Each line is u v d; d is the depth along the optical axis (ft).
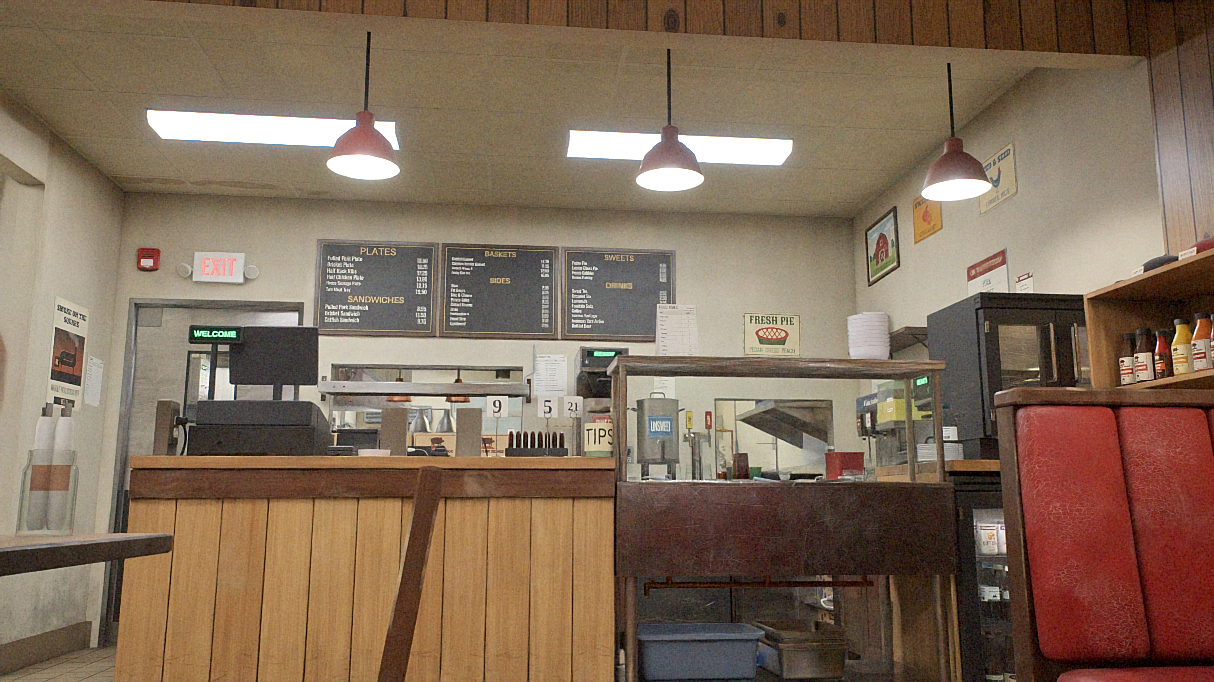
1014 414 7.471
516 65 14.176
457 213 20.592
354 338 19.892
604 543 10.178
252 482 9.814
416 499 3.753
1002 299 11.669
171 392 19.452
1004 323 11.502
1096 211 12.731
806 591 17.653
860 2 11.510
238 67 14.276
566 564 10.090
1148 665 7.259
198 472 9.770
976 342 11.615
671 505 10.240
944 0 11.645
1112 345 10.863
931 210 17.597
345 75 14.521
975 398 11.614
